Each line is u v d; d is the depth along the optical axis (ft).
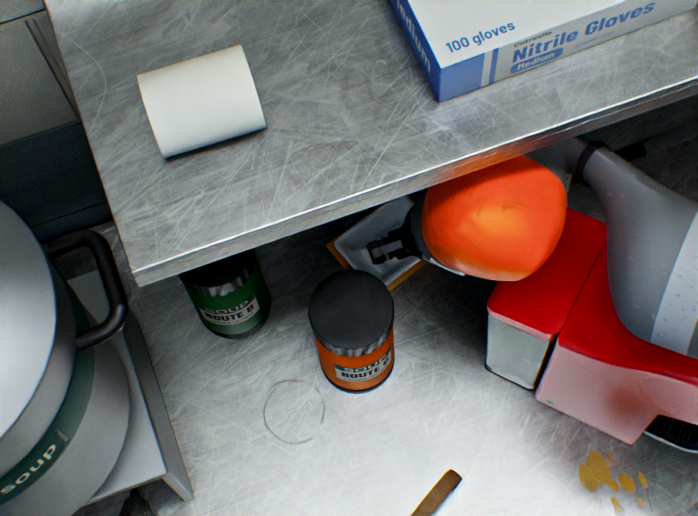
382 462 4.726
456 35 3.149
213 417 4.819
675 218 3.450
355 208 3.292
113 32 3.422
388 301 4.268
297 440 4.771
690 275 3.380
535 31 3.142
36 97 3.960
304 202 3.217
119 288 3.349
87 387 3.529
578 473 4.676
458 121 3.277
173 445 4.623
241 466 4.747
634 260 3.451
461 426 4.759
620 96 3.279
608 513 4.619
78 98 3.356
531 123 3.264
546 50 3.250
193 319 4.962
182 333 4.944
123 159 3.285
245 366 4.884
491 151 3.258
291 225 3.247
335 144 3.271
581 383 4.311
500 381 4.813
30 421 3.196
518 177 3.566
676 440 4.590
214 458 4.762
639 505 4.623
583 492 4.650
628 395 4.180
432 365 4.849
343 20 3.400
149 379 4.610
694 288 3.378
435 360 4.855
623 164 3.616
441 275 4.976
